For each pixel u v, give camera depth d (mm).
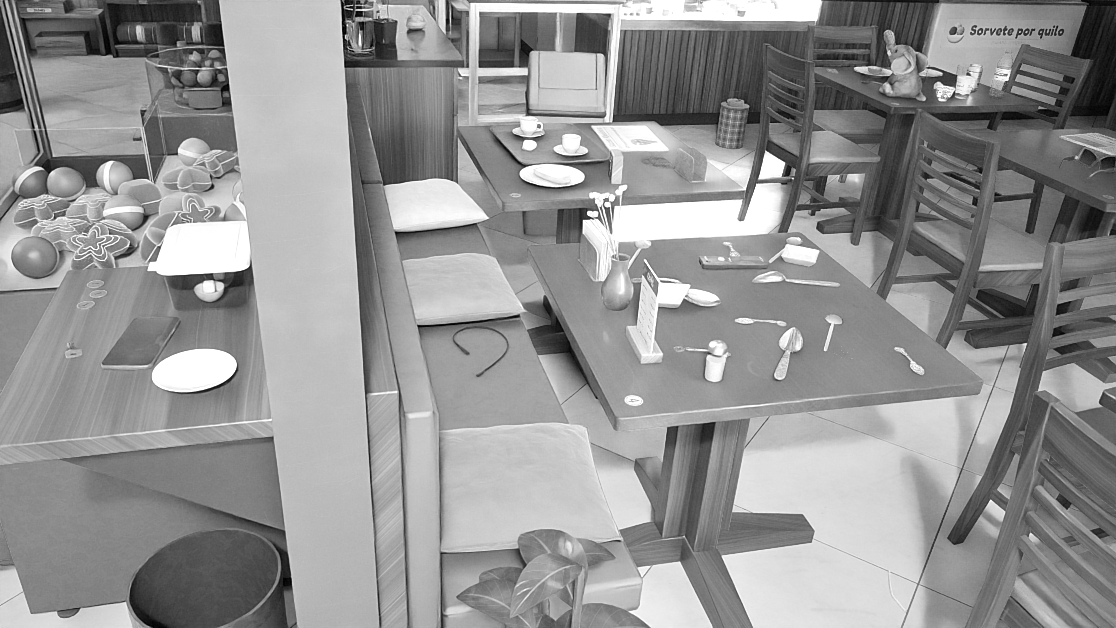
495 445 1769
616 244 1993
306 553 1231
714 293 2009
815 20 5932
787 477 2614
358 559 1260
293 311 1050
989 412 2991
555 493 1650
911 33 6130
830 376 1705
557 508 1624
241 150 945
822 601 2177
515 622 1168
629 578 1598
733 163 5355
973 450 2787
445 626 1527
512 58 7768
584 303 1930
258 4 881
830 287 2070
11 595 2062
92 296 1463
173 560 1709
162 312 1430
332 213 1005
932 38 6143
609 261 2008
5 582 2096
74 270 1550
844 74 4269
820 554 2327
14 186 1978
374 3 3655
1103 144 3326
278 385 1093
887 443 2797
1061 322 2069
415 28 3805
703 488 2091
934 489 2599
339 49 921
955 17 6103
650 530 2248
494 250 3996
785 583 2225
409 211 2924
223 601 1818
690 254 2203
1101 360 3242
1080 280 3282
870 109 6339
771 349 1789
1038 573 1656
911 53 3792
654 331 1686
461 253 2848
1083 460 1336
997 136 3377
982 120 6637
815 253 2220
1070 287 3319
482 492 1636
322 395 1116
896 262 3349
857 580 2248
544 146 2944
